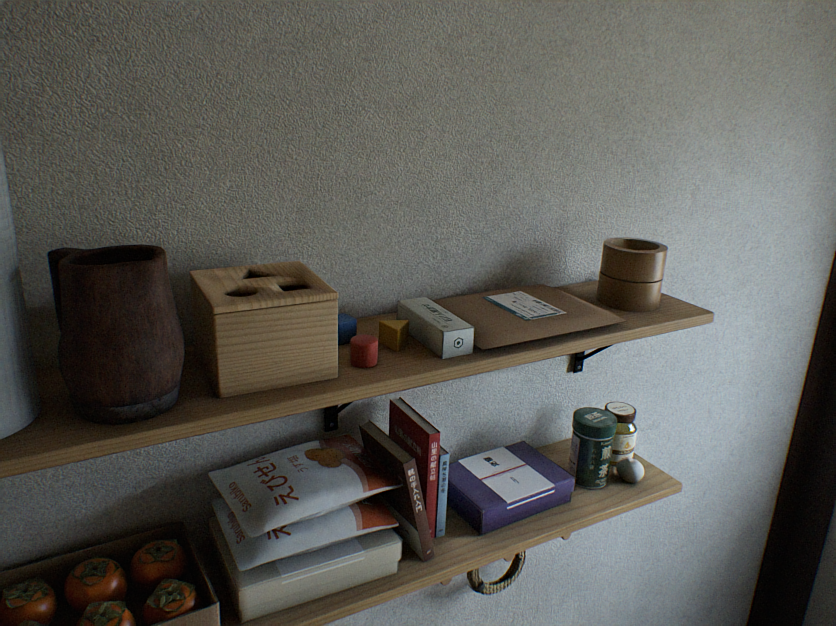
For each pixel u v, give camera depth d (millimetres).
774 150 1484
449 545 1104
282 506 930
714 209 1448
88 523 995
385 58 1002
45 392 833
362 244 1074
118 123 860
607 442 1235
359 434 1180
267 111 943
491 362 969
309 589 974
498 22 1073
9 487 927
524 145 1166
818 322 1773
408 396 1206
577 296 1236
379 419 1191
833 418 1869
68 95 825
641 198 1335
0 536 941
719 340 1592
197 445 1041
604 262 1188
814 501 1946
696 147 1366
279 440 1107
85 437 741
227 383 830
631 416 1306
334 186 1023
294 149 977
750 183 1479
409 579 1030
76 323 729
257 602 936
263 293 844
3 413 729
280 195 987
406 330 999
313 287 872
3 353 717
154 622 881
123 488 1005
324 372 883
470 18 1048
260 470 994
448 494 1188
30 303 872
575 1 1129
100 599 917
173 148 899
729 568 1931
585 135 1222
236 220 967
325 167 1007
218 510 1026
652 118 1287
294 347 854
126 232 902
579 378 1403
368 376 903
